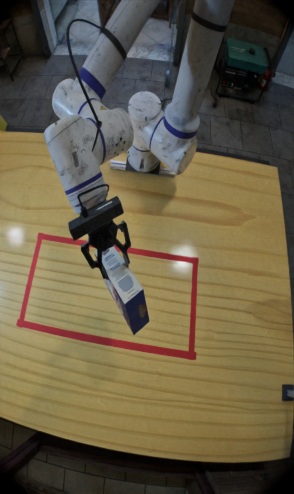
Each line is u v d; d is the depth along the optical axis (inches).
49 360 35.60
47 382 34.52
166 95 100.57
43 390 34.11
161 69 106.57
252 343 37.04
